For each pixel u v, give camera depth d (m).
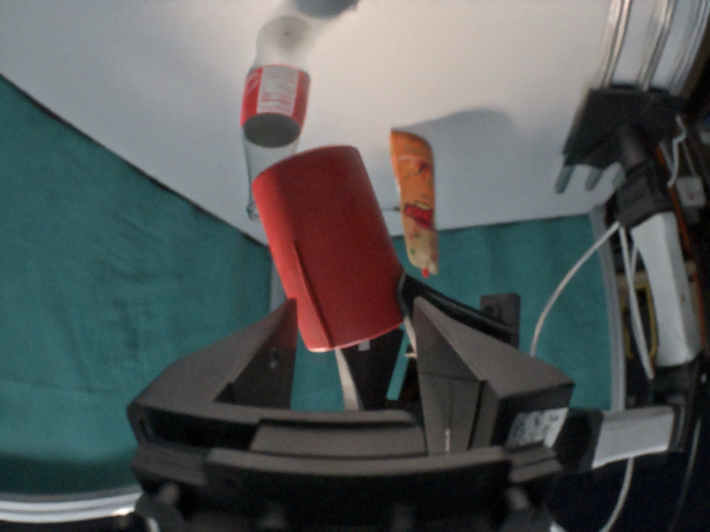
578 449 0.210
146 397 0.055
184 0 0.219
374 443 0.051
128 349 0.453
